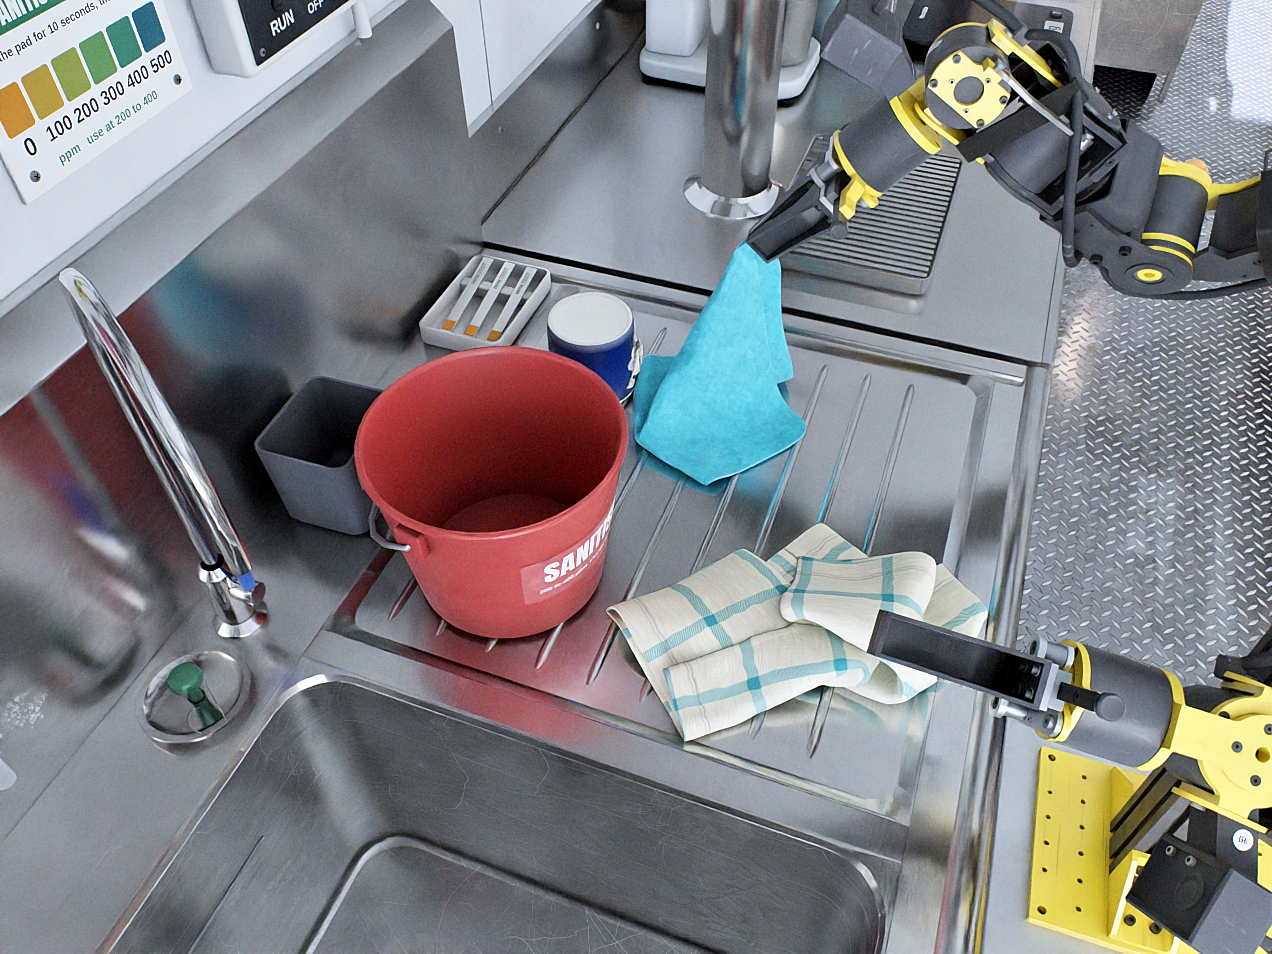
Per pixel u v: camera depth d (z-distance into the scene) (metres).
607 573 0.768
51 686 0.627
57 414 0.577
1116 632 1.800
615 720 0.678
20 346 0.559
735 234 1.068
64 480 0.595
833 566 0.749
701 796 0.639
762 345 0.867
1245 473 2.064
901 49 0.656
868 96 1.276
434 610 0.745
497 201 1.109
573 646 0.723
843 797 0.640
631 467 0.844
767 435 0.864
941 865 0.608
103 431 0.614
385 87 0.803
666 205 1.107
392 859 0.864
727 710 0.674
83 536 0.620
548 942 0.817
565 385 0.728
